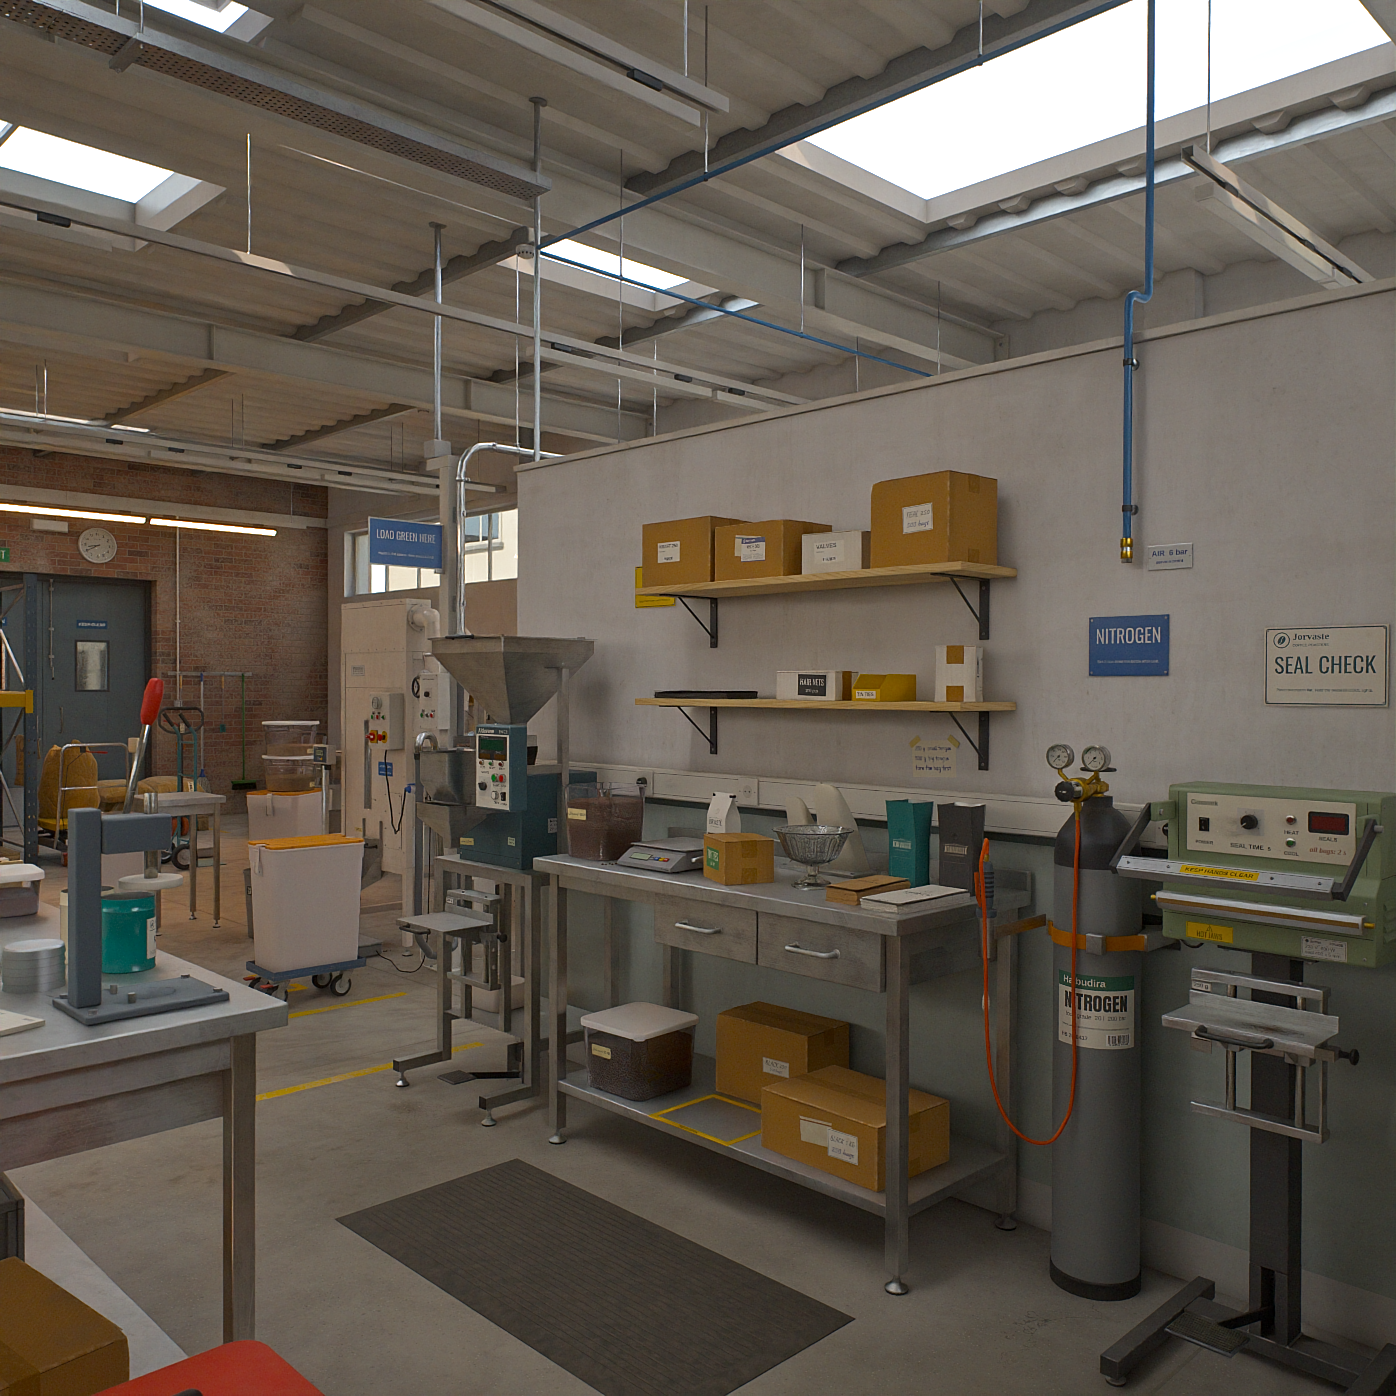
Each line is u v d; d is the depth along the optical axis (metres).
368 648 6.668
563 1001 3.803
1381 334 2.621
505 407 9.167
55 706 12.323
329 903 5.506
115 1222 3.234
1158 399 2.975
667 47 4.466
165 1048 1.909
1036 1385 2.494
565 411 9.571
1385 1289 2.626
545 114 4.940
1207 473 2.891
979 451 3.338
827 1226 3.223
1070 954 2.873
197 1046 1.974
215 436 11.491
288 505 13.839
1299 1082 2.479
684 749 4.183
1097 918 2.835
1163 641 2.965
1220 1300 2.843
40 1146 1.843
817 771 3.758
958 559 3.138
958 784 3.392
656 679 4.284
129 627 12.822
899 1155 2.855
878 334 6.889
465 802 4.105
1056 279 6.988
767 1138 3.236
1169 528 2.957
